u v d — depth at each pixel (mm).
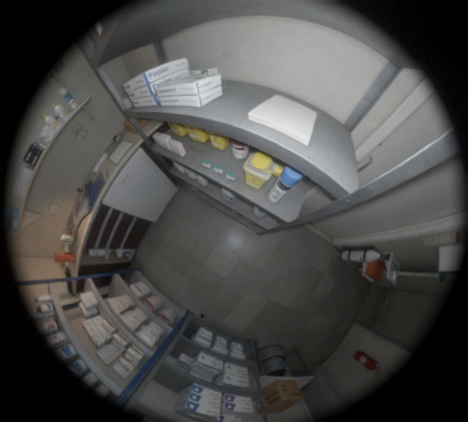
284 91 309
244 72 290
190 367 355
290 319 963
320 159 194
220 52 209
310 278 1130
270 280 1147
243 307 1046
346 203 198
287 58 164
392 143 162
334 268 1145
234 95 273
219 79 209
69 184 345
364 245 757
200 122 247
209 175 584
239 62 246
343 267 1136
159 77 190
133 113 309
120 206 694
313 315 949
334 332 765
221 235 1296
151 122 664
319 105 278
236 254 1238
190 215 1356
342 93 171
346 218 813
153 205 1116
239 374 331
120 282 666
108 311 302
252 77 304
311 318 935
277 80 274
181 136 683
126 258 1030
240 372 357
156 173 944
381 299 766
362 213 616
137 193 832
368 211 551
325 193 788
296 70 196
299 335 850
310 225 1330
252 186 557
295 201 548
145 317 562
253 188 564
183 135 679
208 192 945
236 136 242
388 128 120
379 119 133
